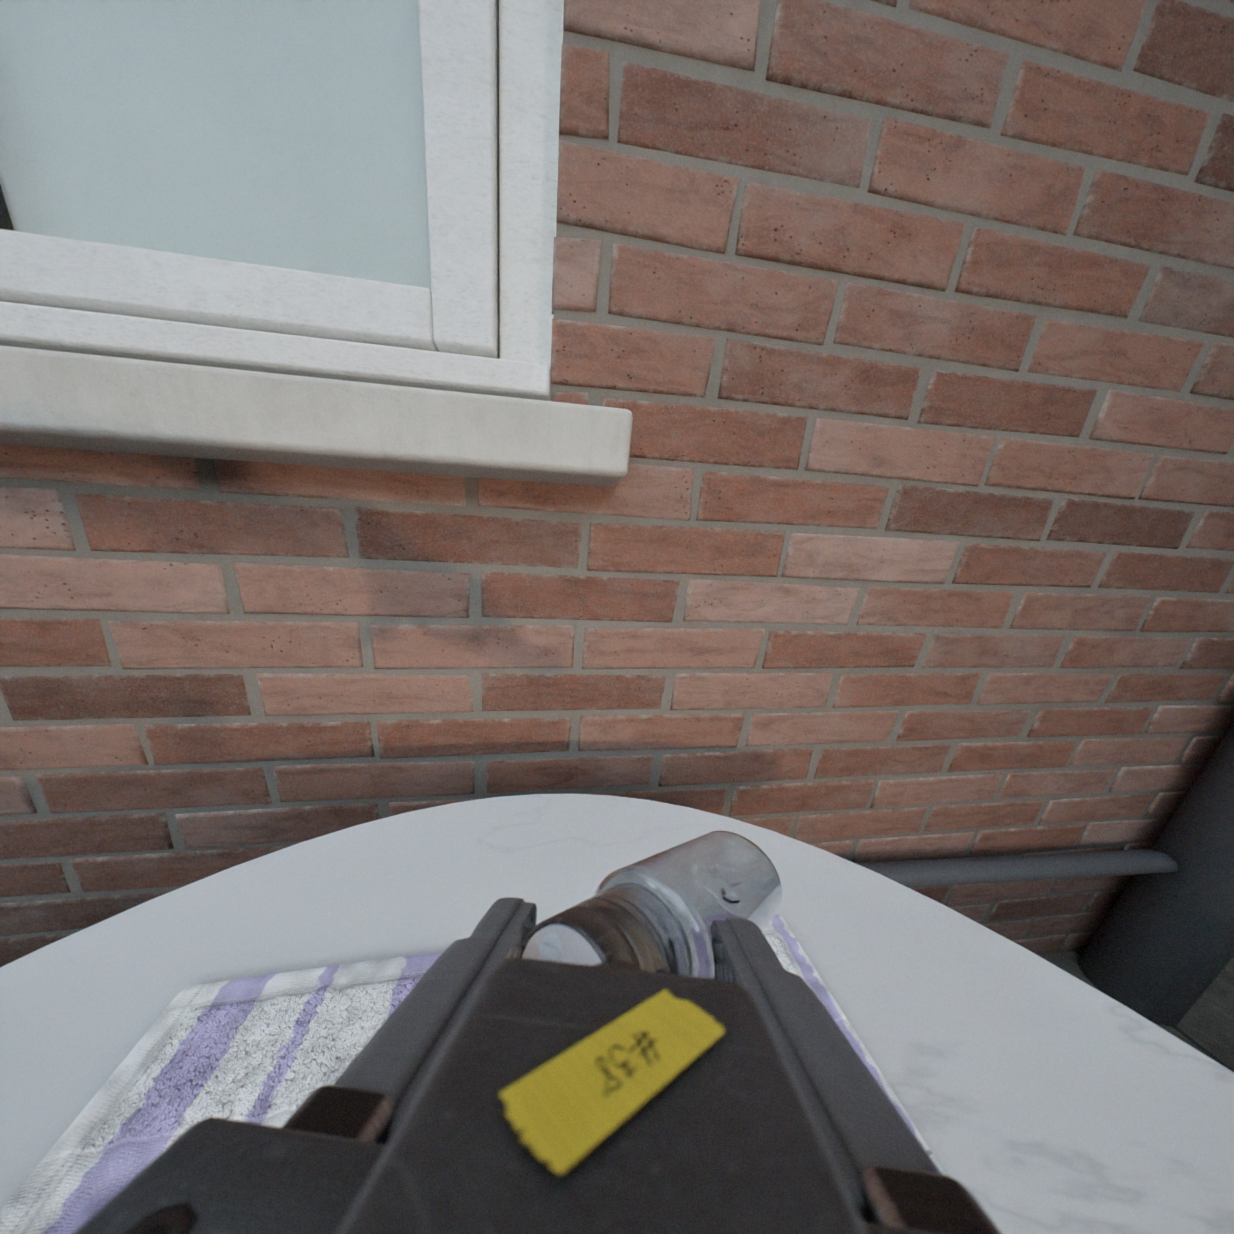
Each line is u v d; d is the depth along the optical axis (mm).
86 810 383
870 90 292
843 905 227
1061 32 298
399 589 358
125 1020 159
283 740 388
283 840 424
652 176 290
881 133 303
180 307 312
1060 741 546
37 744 358
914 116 303
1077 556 449
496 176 324
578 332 314
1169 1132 140
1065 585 460
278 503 326
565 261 299
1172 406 407
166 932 195
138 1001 166
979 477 402
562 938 71
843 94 292
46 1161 121
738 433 356
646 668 422
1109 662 509
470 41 288
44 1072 143
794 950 197
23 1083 140
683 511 372
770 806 505
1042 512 424
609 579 383
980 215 329
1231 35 313
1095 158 328
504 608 378
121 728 363
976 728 514
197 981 174
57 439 265
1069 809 593
